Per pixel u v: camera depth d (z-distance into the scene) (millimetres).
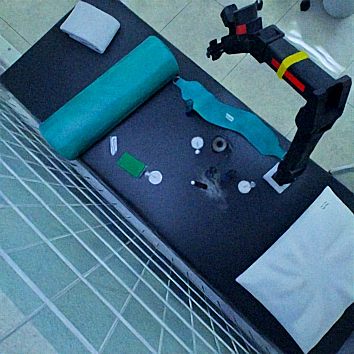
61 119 810
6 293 334
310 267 743
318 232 758
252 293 764
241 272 824
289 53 514
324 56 1537
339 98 476
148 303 647
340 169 1315
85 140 840
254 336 1014
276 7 1593
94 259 619
